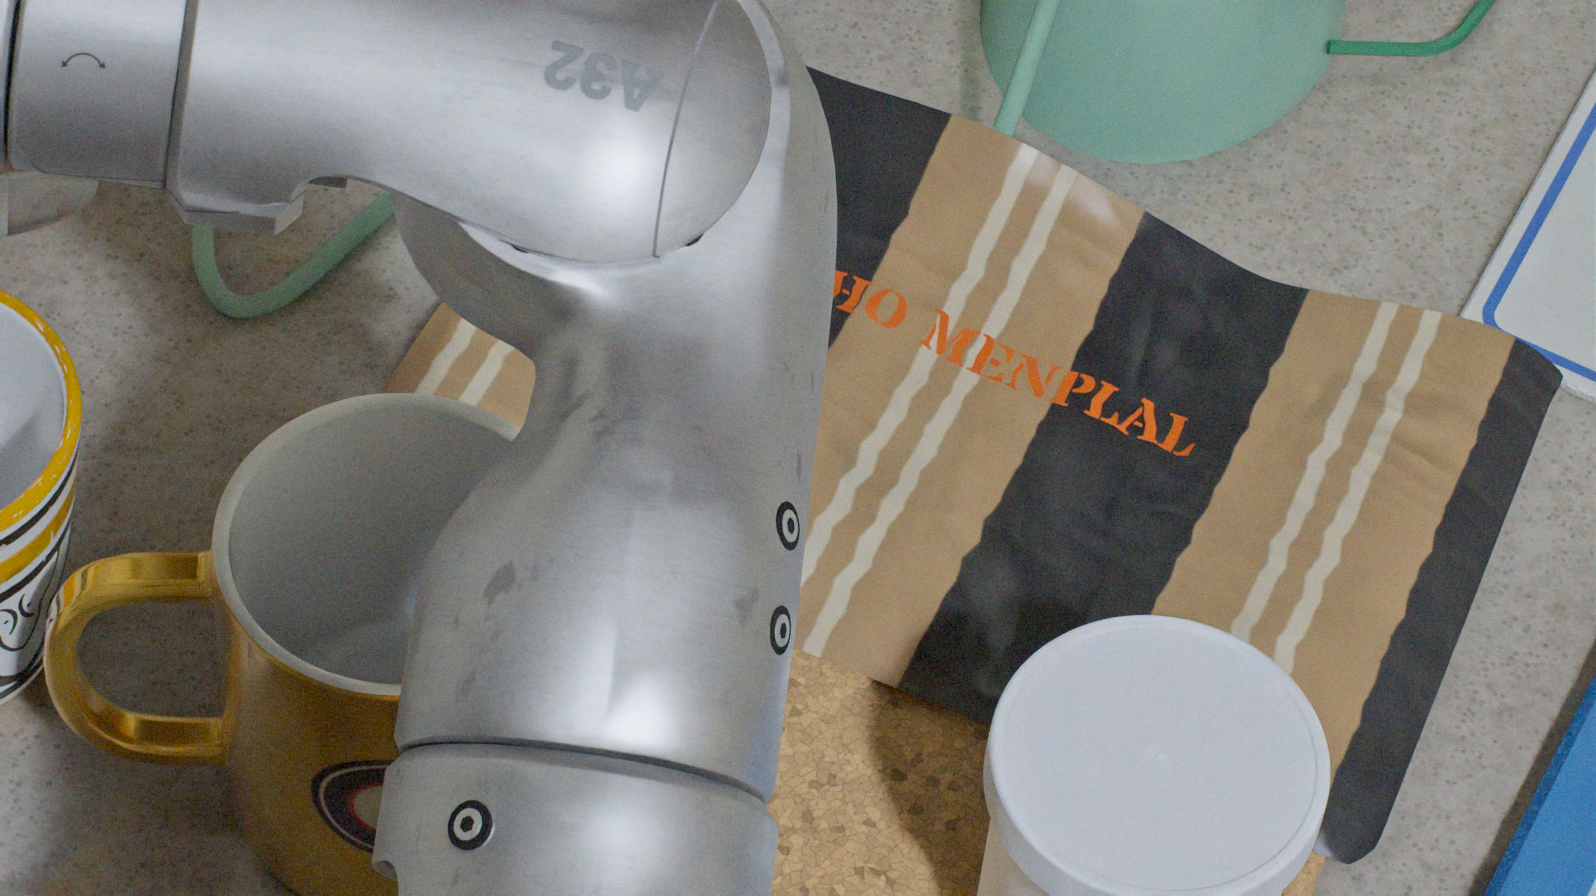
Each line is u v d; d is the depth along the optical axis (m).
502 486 0.724
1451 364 1.084
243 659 0.922
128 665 1.018
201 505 1.048
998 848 0.934
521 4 0.730
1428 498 1.059
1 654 0.979
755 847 0.721
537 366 0.751
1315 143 1.146
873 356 1.081
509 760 0.705
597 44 0.730
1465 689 1.042
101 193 1.105
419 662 0.724
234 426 1.063
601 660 0.708
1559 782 1.011
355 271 1.096
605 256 0.730
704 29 0.737
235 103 0.724
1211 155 1.141
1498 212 1.136
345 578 0.999
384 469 0.970
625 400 0.725
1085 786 0.914
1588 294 1.116
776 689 0.728
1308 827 0.911
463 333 1.070
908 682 1.023
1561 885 0.994
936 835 1.003
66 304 1.083
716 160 0.734
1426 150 1.148
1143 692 0.930
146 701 1.013
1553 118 1.158
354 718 0.913
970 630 1.032
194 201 0.740
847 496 1.051
